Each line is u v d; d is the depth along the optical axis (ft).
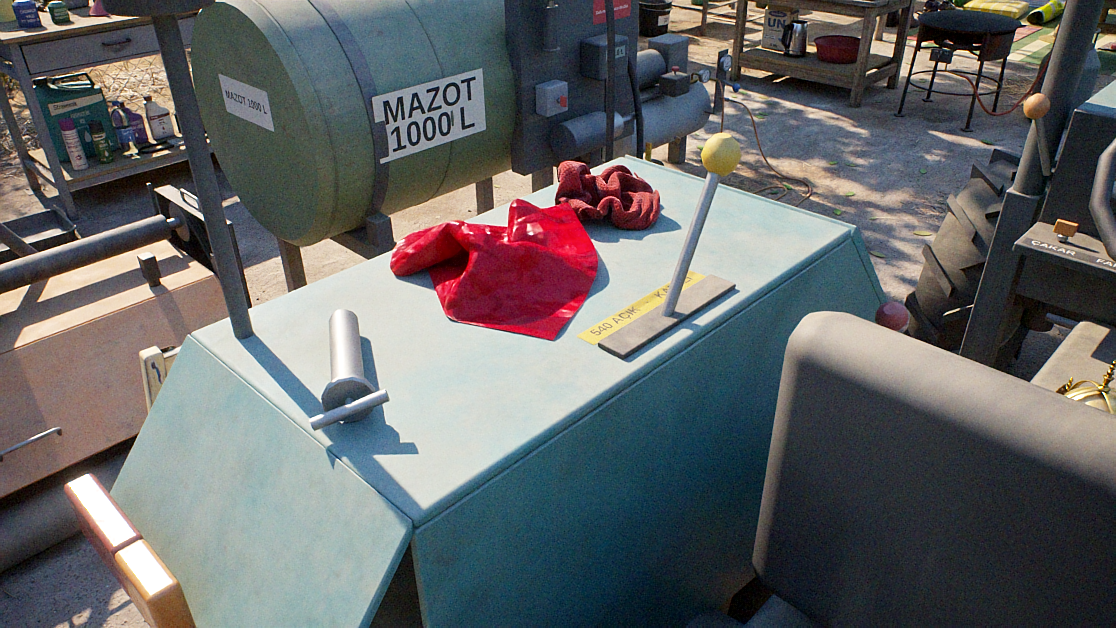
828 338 2.039
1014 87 18.150
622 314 2.955
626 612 3.270
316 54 7.490
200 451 2.684
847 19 24.274
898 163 14.440
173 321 7.913
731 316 3.006
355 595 2.154
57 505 6.964
